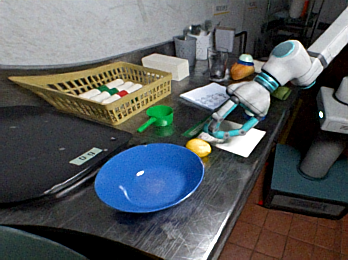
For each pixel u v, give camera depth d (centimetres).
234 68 97.3
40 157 47.1
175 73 89.4
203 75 99.9
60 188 44.0
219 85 90.8
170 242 38.6
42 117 57.6
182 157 50.2
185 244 38.7
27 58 66.4
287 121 222.7
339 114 84.7
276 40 253.6
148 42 98.2
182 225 41.5
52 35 69.0
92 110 61.0
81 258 40.7
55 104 66.1
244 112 76.0
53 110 60.5
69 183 45.0
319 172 126.8
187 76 96.9
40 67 65.3
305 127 229.5
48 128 54.5
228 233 105.7
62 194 43.9
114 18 81.1
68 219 40.2
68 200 42.9
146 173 49.5
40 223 39.8
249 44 228.3
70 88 68.3
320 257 121.3
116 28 82.4
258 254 118.7
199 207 45.2
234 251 118.5
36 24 66.9
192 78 95.8
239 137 65.8
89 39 75.7
